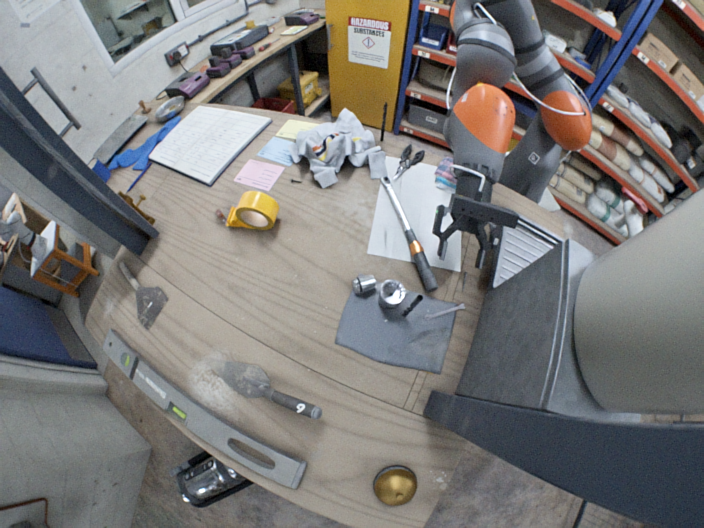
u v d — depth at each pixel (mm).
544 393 208
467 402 285
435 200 601
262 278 522
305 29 1142
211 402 423
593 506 840
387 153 657
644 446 52
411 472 375
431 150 1908
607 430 81
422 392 445
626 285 148
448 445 404
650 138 764
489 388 327
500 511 954
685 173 694
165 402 393
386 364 465
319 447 403
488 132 382
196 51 968
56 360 820
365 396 442
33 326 790
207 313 490
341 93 1759
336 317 496
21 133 133
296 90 1474
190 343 464
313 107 1784
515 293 375
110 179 654
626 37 452
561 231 587
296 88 1457
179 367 443
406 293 515
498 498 994
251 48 936
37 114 136
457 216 459
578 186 1479
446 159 644
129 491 799
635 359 125
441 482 374
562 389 197
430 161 652
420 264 510
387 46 1258
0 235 571
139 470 911
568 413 187
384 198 598
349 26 1194
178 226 569
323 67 1990
